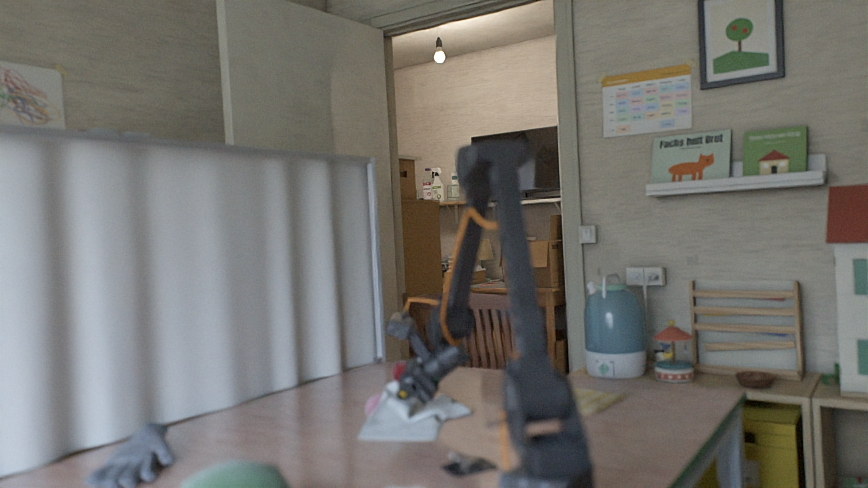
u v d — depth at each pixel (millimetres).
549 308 4254
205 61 2589
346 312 2075
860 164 2051
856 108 2050
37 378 1319
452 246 5231
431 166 5303
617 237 2455
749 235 2220
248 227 1763
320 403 1668
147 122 2383
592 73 2479
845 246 1824
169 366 1579
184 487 928
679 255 2341
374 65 2912
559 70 2534
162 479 1203
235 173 1733
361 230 2128
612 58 2437
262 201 1810
